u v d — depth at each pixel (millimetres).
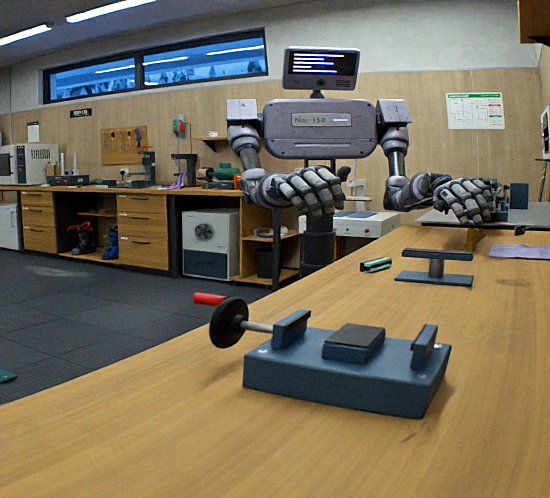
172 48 4893
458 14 3049
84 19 4444
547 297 681
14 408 466
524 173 2920
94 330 2961
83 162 5725
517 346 507
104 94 5536
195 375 550
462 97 3163
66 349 2635
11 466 351
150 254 4423
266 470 337
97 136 5547
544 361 441
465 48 3076
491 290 779
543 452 259
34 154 5585
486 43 2956
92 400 489
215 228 4058
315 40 3864
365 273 1008
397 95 3501
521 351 489
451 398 412
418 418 381
